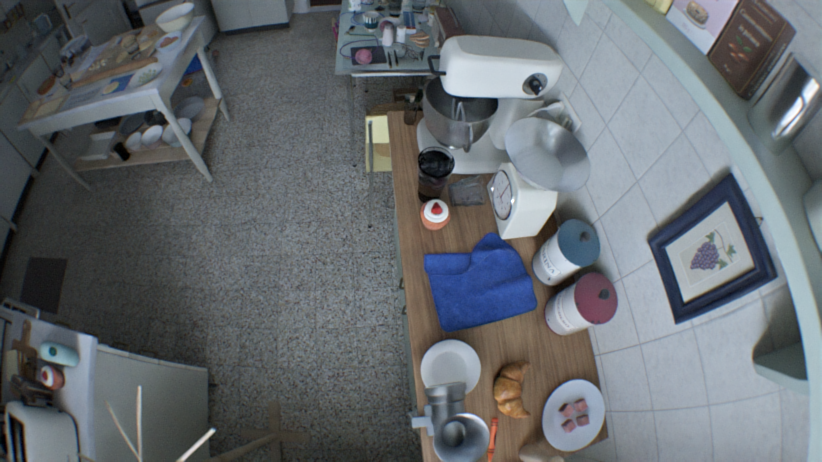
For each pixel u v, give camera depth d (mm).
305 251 1656
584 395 563
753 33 174
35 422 244
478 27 1313
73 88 1168
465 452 386
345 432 1162
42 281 1260
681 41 262
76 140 2002
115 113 1234
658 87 440
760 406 173
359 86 2433
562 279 677
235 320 1407
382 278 1604
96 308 1284
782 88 138
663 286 442
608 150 605
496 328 666
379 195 1883
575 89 703
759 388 188
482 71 670
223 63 2588
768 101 159
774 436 121
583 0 581
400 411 1237
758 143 172
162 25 1290
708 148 346
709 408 270
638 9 292
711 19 231
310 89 2390
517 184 692
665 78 419
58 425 313
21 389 287
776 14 134
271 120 2183
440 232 797
